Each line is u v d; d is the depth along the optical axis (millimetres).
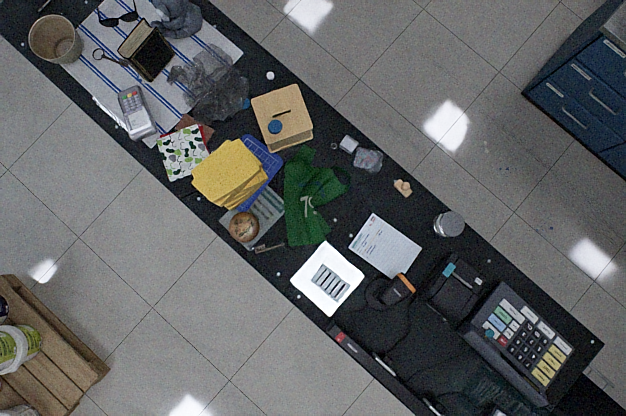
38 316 2395
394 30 2707
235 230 1504
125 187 2610
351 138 1578
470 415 1494
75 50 1537
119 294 2545
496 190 2603
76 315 2533
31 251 2571
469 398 1500
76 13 1647
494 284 1540
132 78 1606
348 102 2660
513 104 2657
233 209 1555
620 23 1806
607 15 1981
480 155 2625
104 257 2567
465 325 1471
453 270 1456
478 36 2702
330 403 2479
